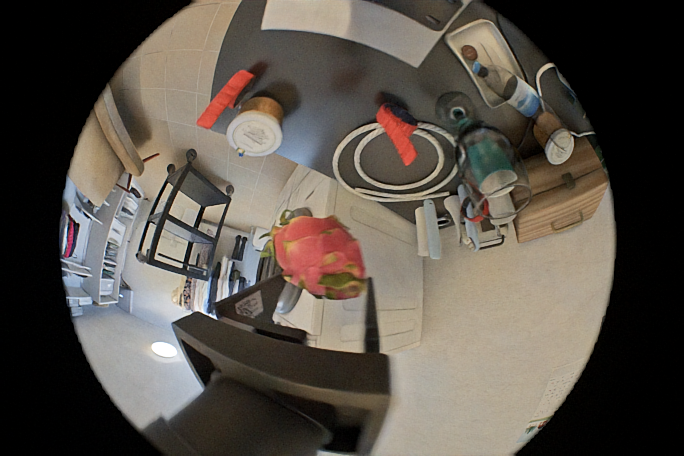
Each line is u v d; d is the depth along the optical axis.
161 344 1.090
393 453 0.396
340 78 0.162
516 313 0.362
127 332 0.748
